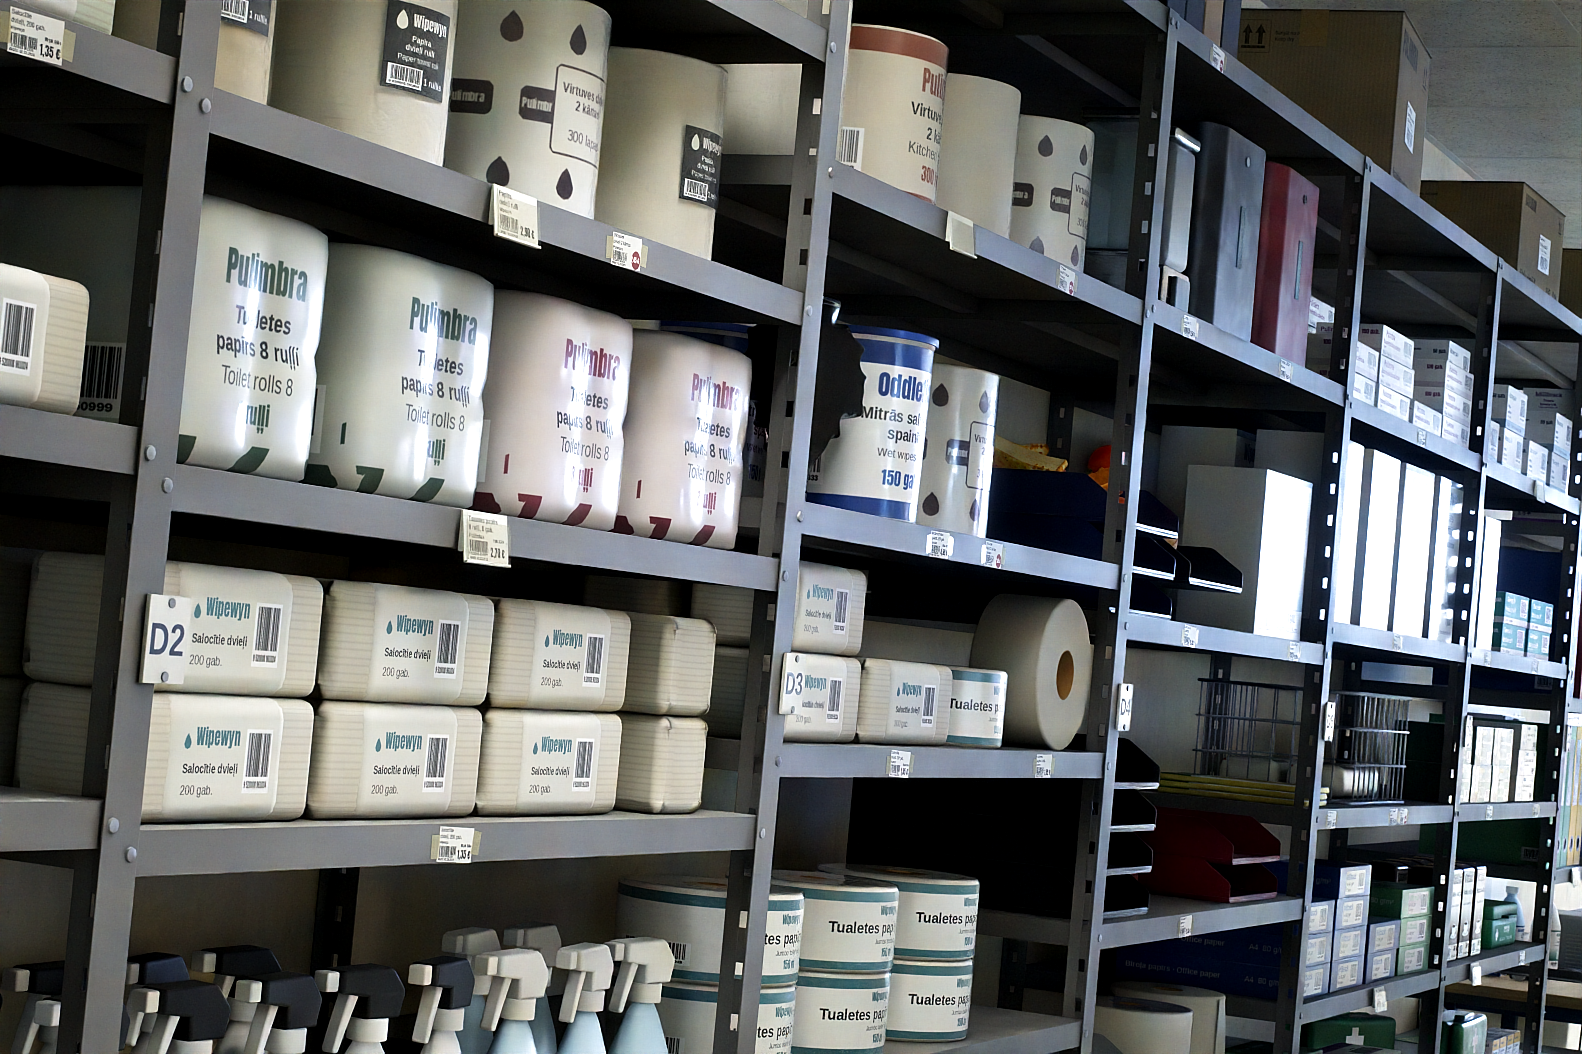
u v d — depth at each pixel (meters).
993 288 3.812
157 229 2.019
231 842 2.112
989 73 4.342
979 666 3.642
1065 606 3.680
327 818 2.280
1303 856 4.697
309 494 2.172
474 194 2.350
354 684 2.288
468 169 2.546
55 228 2.105
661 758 2.746
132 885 2.008
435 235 2.707
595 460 2.598
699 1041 2.961
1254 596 4.450
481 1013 2.777
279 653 2.191
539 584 3.461
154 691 2.086
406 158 2.259
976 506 3.480
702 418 2.776
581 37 2.588
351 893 3.090
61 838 1.943
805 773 2.975
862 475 3.223
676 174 2.793
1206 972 4.796
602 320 2.597
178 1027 2.190
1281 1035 4.690
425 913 3.282
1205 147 4.186
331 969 2.381
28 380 1.917
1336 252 5.757
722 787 3.923
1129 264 3.839
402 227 2.672
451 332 2.377
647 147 2.779
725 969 2.900
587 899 3.612
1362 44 5.039
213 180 2.423
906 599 3.939
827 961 3.186
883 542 3.114
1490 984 7.616
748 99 3.021
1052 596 3.886
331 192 2.491
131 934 2.814
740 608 2.964
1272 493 4.485
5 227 2.122
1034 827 3.883
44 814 1.926
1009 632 3.641
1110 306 3.699
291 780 2.214
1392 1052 5.473
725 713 2.963
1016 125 3.529
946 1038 3.427
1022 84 4.401
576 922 3.591
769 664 2.952
